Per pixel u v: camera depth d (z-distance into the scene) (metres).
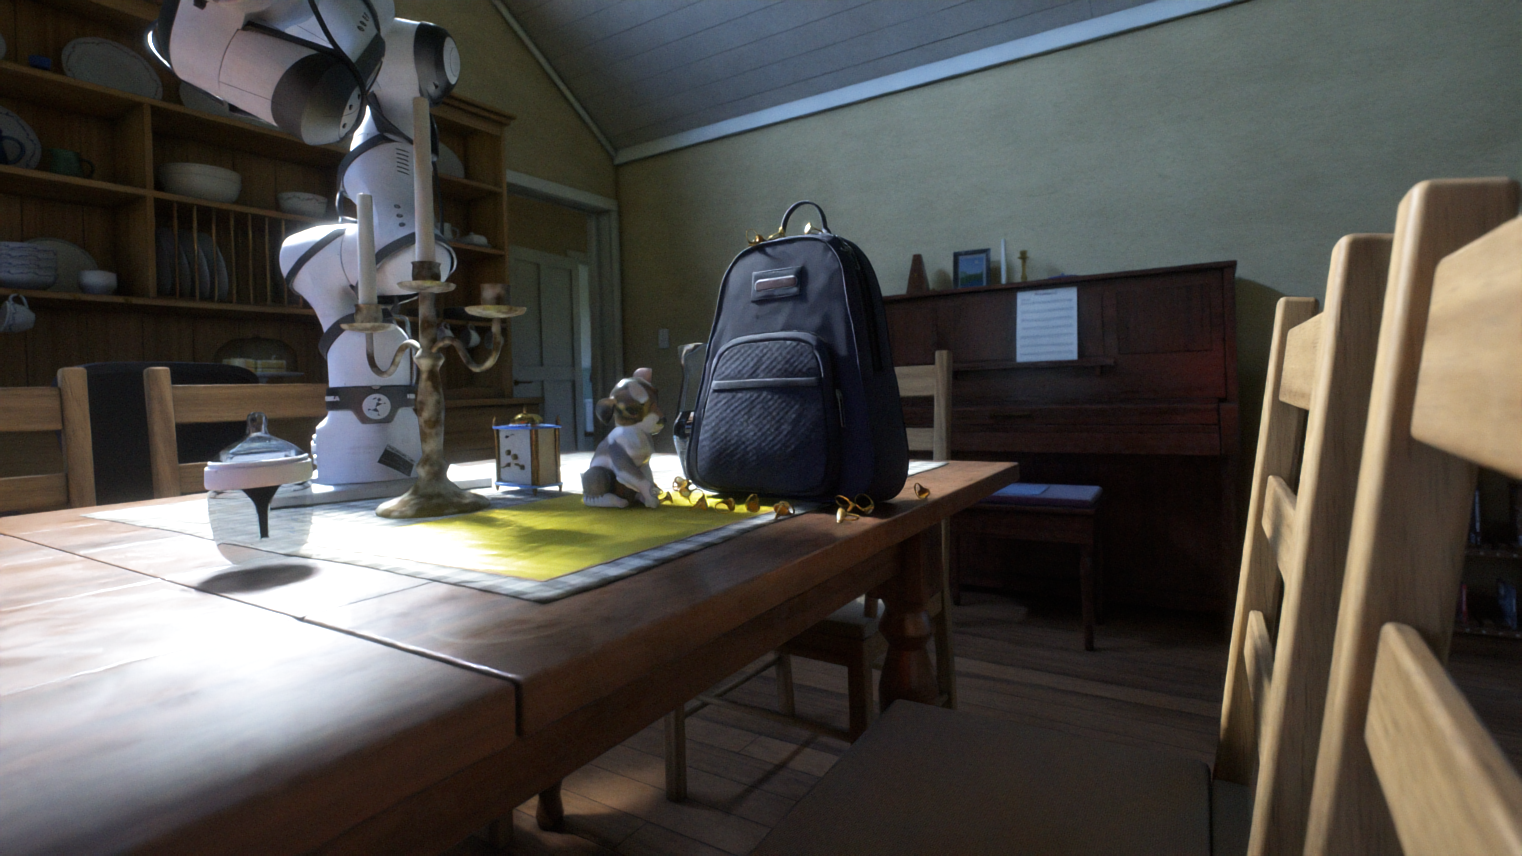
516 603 0.468
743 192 4.085
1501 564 2.432
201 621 0.451
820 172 3.822
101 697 0.337
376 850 0.393
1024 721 1.897
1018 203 3.285
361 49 0.878
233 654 0.390
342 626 0.433
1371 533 0.309
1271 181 2.782
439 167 3.489
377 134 1.117
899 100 3.580
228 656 0.387
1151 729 1.832
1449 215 0.293
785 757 1.752
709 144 4.206
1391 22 2.586
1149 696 2.022
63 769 0.270
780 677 1.941
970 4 3.174
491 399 3.165
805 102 3.828
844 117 3.741
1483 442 0.211
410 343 0.888
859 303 0.804
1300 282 2.739
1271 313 2.789
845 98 3.704
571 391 5.996
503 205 3.489
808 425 0.784
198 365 1.690
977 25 3.243
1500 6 2.436
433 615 0.448
